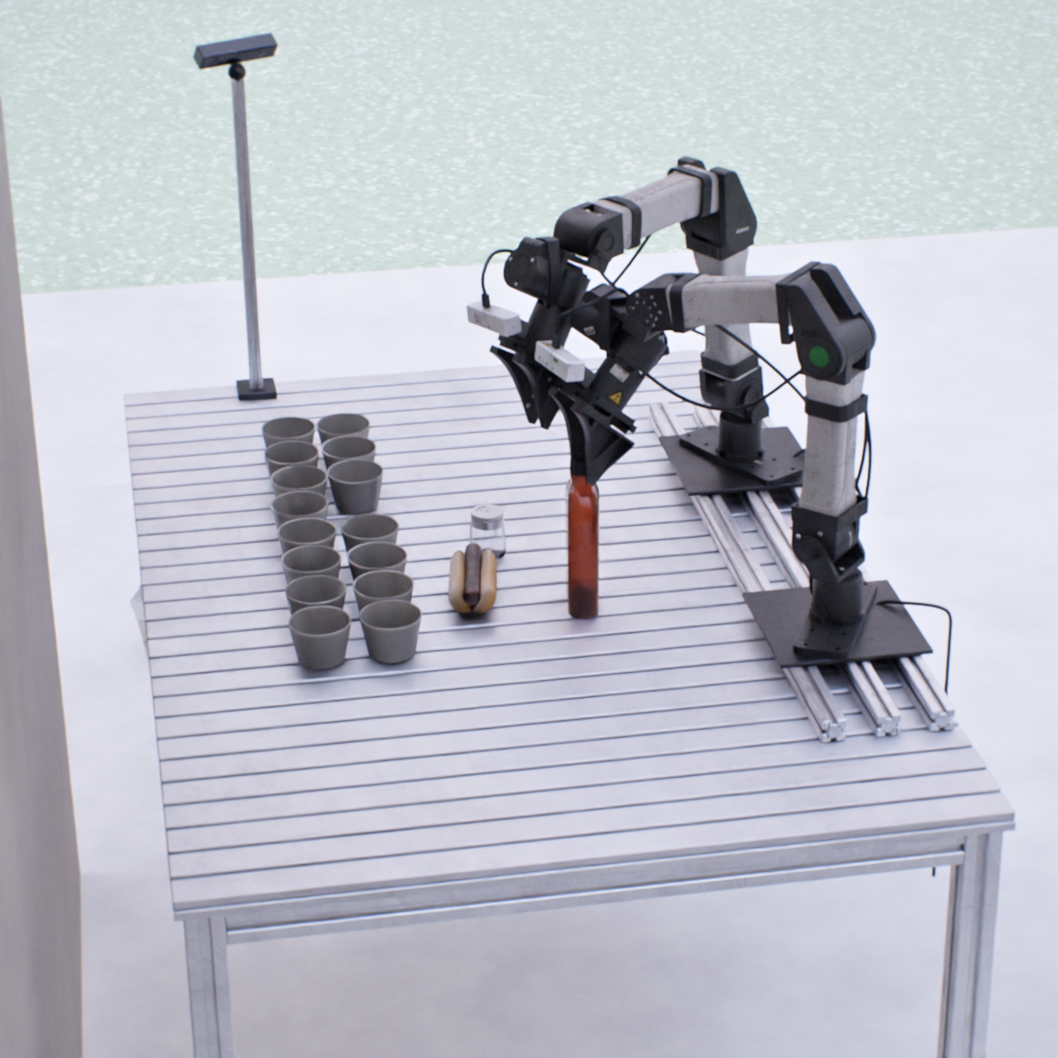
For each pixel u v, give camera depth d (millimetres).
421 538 3675
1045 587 5330
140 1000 4115
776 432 3898
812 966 4180
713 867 2999
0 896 2554
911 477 5801
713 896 4357
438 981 4153
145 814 4596
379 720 3229
